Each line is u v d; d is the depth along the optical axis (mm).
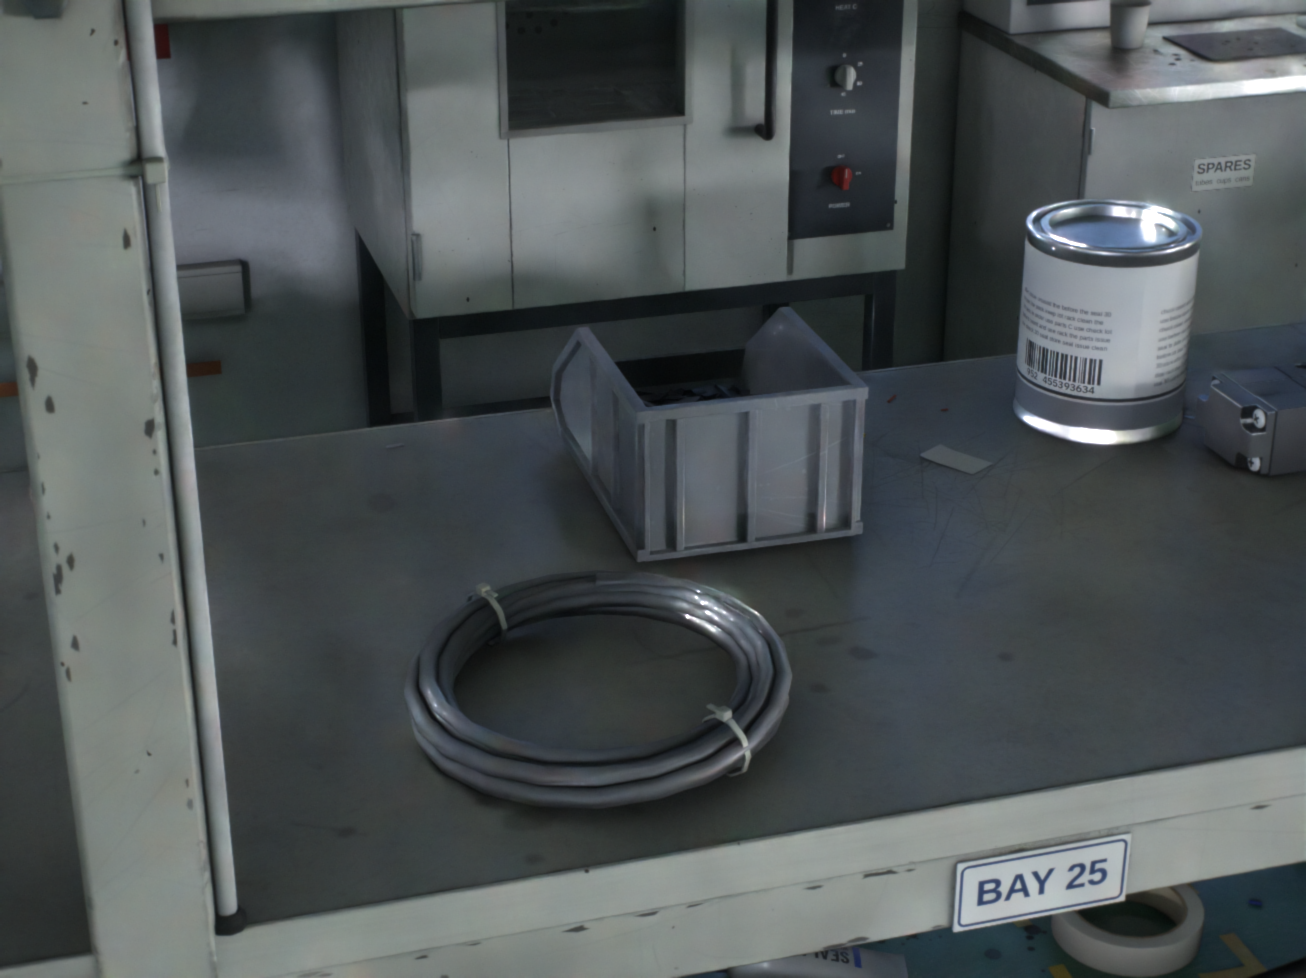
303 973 749
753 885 787
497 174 3296
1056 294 1075
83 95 608
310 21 3760
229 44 3737
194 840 712
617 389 966
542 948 773
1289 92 3642
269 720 856
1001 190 4005
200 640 687
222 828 717
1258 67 3685
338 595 951
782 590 954
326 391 4038
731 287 3552
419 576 967
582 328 1031
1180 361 1092
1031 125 3856
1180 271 1066
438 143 3251
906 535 1003
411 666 869
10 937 730
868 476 1061
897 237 3589
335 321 3989
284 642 913
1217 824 840
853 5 3404
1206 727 850
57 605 666
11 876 762
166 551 669
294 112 3815
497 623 900
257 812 798
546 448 1092
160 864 712
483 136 3267
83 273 628
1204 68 3680
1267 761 833
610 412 987
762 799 805
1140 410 1088
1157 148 3706
